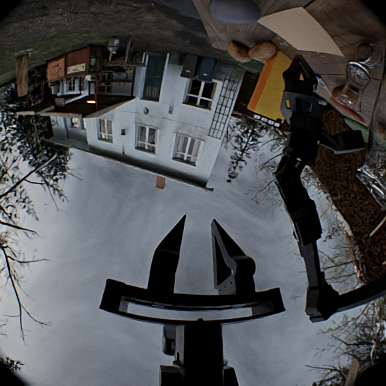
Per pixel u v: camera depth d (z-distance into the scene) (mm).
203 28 1289
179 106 5073
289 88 115
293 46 163
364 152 1073
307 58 177
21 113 3079
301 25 79
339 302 137
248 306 102
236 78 3966
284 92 122
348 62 79
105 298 69
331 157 1862
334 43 65
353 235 1073
